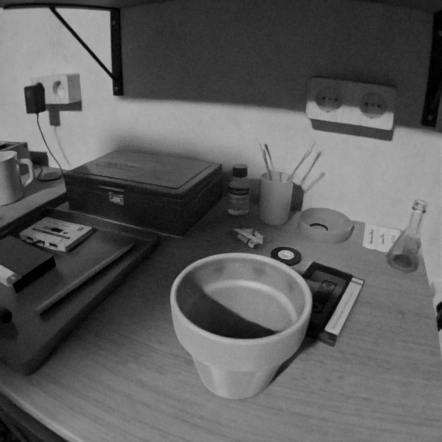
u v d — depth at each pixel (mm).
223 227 524
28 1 357
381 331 326
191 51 550
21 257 397
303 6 450
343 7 428
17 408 396
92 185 515
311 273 397
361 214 563
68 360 285
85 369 278
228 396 254
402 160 496
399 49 425
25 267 378
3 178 558
